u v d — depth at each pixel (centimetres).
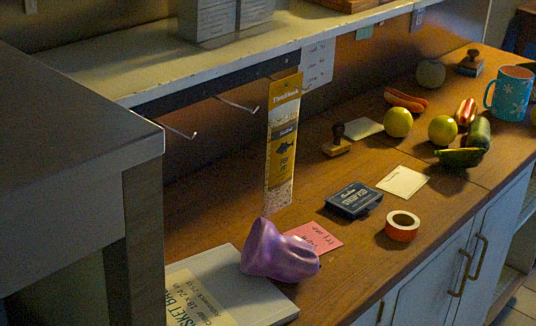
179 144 127.0
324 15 118.2
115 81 86.6
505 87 160.8
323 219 120.8
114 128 42.7
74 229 40.9
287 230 117.1
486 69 196.1
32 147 39.9
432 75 175.5
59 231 40.0
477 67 188.6
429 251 116.9
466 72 189.5
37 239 38.8
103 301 56.1
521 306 234.4
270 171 103.3
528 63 187.3
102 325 58.1
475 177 137.6
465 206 127.3
